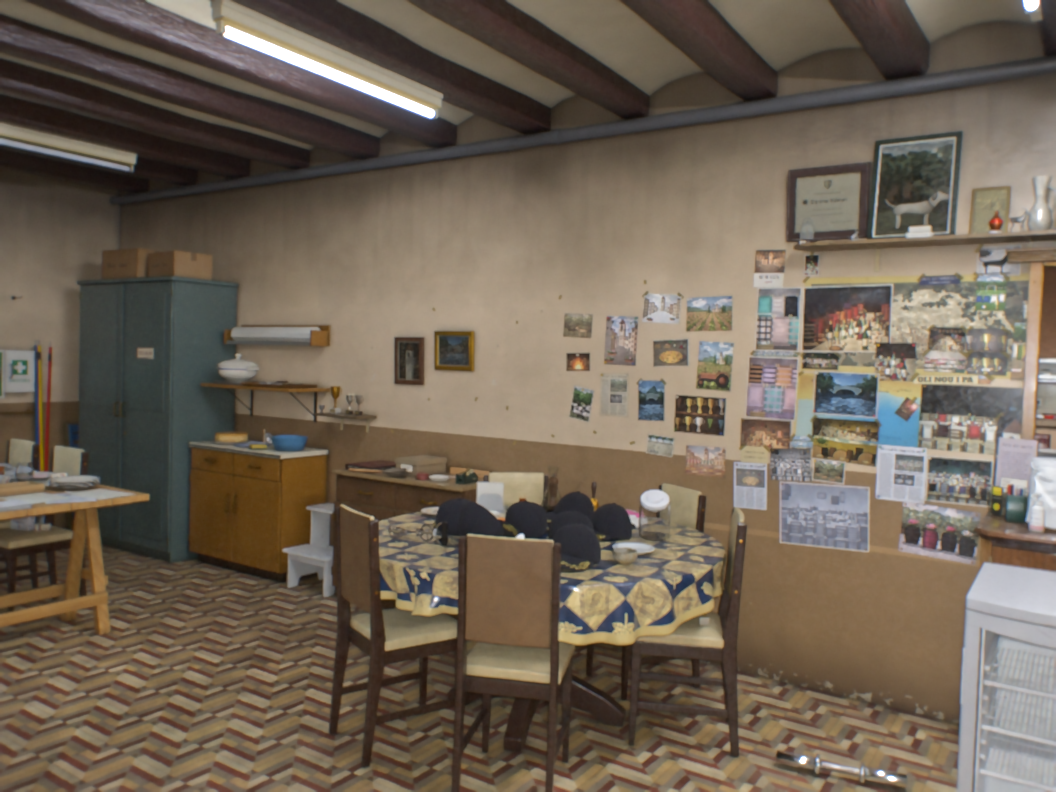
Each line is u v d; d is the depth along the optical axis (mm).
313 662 4088
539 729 3420
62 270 6756
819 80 3898
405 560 3074
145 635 4399
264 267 6098
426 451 5259
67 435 6787
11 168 6076
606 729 3439
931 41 3619
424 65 3846
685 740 3361
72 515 6711
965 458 3579
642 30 3717
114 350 6226
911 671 3709
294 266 5919
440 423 5193
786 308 3994
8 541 4458
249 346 6203
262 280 6112
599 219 4553
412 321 5311
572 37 3668
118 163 6015
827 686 3911
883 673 3774
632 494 4462
